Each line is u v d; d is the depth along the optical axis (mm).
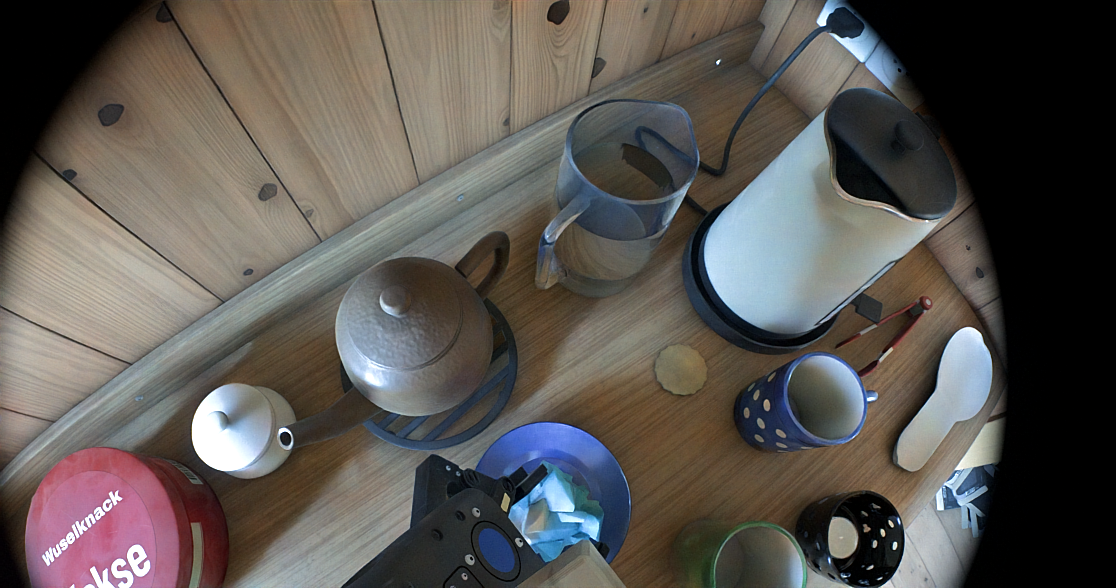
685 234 496
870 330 462
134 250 312
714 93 552
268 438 377
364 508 426
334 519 424
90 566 338
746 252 384
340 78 301
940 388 428
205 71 241
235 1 216
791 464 427
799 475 424
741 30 507
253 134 297
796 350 451
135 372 404
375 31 284
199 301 400
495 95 403
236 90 263
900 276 479
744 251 386
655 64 489
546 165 523
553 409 447
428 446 422
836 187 266
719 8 459
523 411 447
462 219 506
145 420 453
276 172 337
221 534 408
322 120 322
